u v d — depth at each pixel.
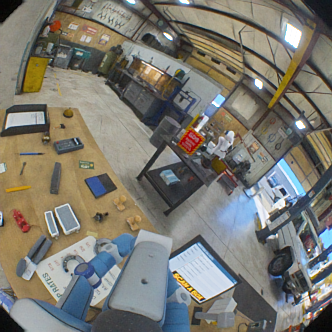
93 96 3.429
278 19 1.033
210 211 2.826
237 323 0.330
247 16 1.796
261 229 3.368
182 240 1.843
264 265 2.438
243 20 2.101
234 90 6.176
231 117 6.610
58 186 0.466
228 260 1.993
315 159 4.216
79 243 0.381
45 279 0.205
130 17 3.761
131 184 2.075
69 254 0.323
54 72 3.087
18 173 0.356
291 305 1.352
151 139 3.394
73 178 0.550
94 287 0.067
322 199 3.952
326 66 0.866
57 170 0.469
